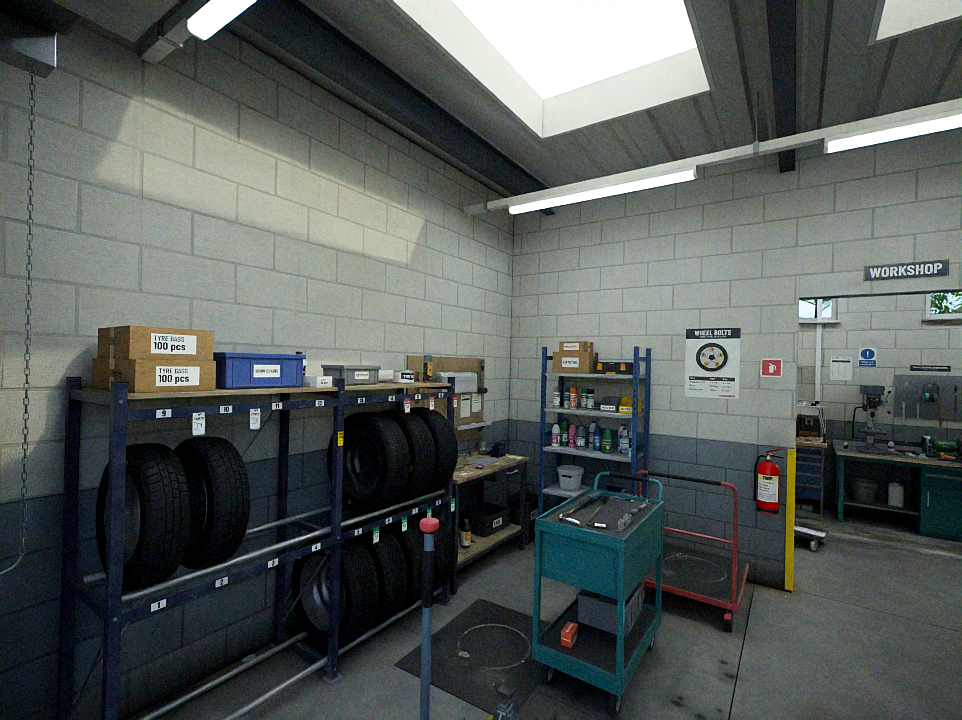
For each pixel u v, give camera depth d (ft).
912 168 10.571
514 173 13.619
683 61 9.965
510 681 8.177
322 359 9.977
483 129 11.662
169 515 5.717
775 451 11.976
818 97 10.015
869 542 15.429
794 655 9.181
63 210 6.443
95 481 6.797
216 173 8.100
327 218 10.012
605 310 14.580
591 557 7.565
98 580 6.266
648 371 13.674
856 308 18.646
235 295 8.418
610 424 14.441
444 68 9.200
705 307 12.952
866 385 17.245
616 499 9.593
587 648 8.035
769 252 12.107
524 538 14.076
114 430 5.450
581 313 15.040
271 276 8.976
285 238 9.206
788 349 11.846
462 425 13.944
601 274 14.668
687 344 13.191
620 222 14.345
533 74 10.867
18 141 6.073
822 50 8.561
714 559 12.099
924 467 16.167
